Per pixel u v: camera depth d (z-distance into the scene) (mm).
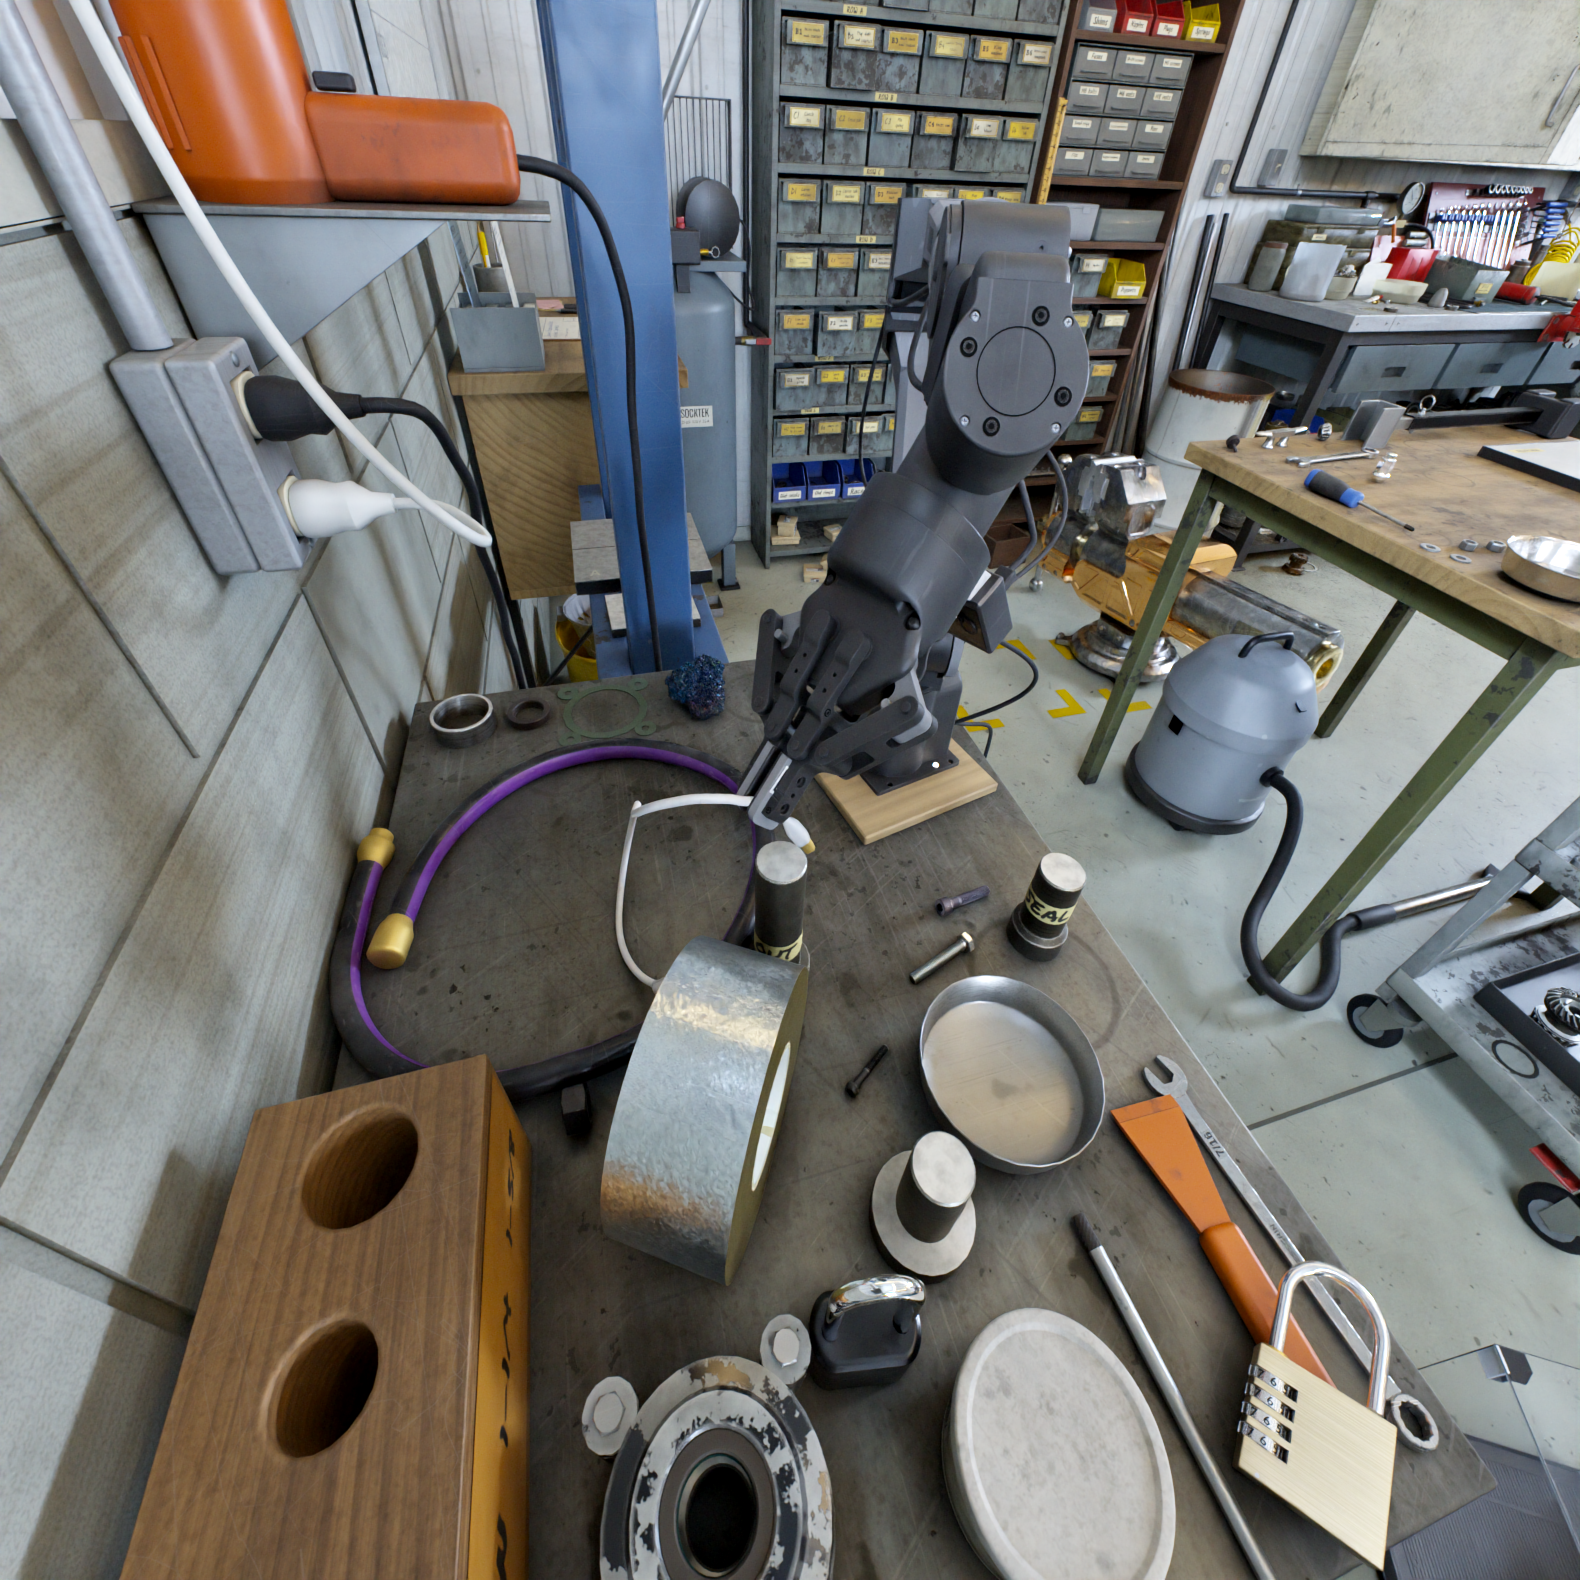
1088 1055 405
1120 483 2179
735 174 2234
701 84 2078
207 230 262
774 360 2346
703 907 509
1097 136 2216
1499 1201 1188
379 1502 214
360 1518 211
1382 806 1916
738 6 1999
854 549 323
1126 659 1704
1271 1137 1251
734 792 567
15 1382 213
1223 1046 1377
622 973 466
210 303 391
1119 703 1752
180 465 350
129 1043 277
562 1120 396
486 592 1255
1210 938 1567
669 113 2099
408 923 468
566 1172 376
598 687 703
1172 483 2657
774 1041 288
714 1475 293
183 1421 225
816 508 2997
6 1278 214
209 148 356
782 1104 377
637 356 619
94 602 295
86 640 285
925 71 1986
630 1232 288
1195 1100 419
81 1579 225
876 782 595
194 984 321
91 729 281
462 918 494
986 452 267
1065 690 2267
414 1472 219
